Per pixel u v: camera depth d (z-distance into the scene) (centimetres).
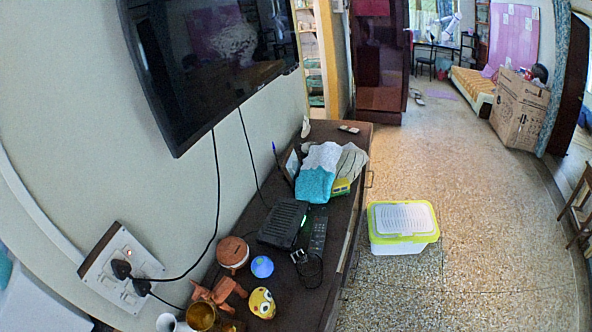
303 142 109.5
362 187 95.3
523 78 134.6
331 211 73.3
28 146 16.2
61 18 15.1
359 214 103.3
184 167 52.3
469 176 161.8
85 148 27.5
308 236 67.1
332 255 60.5
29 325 12.0
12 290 11.2
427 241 106.2
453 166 176.1
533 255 84.2
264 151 90.5
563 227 80.8
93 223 29.7
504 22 182.1
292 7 93.8
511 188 136.7
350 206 73.5
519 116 151.8
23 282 15.1
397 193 165.8
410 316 93.1
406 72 202.9
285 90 101.3
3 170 11.1
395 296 105.0
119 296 30.7
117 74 30.8
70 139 24.2
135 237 39.4
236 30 48.2
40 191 19.0
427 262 115.7
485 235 114.9
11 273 13.8
